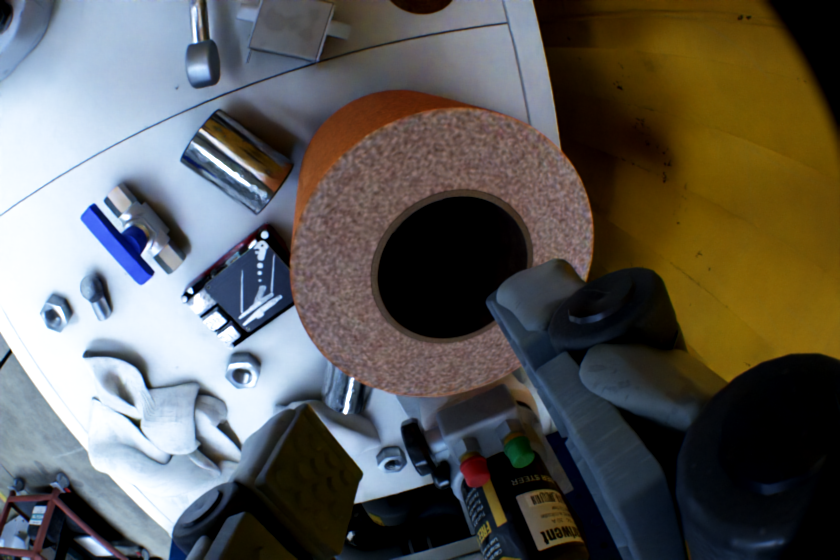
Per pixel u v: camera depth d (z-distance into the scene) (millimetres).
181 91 280
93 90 263
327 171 180
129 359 383
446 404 387
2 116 247
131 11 239
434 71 303
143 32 250
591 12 327
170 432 372
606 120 442
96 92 264
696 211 329
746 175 252
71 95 259
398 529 1123
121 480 468
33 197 290
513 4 280
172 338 379
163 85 275
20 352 358
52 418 1534
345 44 284
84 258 327
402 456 479
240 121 300
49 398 392
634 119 387
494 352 241
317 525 55
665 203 371
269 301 349
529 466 325
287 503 53
